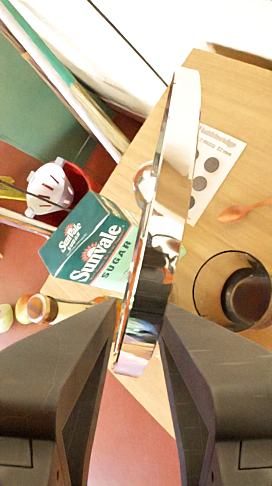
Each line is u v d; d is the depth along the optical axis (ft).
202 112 1.754
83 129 5.455
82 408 0.351
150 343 0.365
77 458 0.313
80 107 3.133
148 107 4.320
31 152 5.088
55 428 0.221
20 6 3.157
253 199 1.535
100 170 5.631
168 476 4.102
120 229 1.284
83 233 1.229
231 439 0.220
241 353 0.281
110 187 1.971
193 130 0.381
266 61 1.688
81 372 0.289
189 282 1.621
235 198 1.580
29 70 4.408
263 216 1.498
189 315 0.384
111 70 3.647
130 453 4.427
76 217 1.259
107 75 3.956
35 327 5.720
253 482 0.195
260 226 1.497
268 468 0.203
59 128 5.175
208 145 1.697
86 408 0.351
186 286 1.625
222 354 0.281
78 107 3.122
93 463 4.678
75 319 0.372
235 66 1.703
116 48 2.870
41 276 5.863
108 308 0.416
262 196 1.516
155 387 1.605
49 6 2.736
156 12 1.872
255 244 1.494
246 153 1.591
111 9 2.162
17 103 4.553
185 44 2.062
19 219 2.568
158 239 0.339
